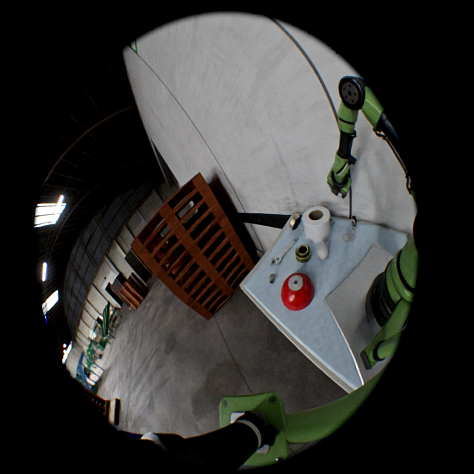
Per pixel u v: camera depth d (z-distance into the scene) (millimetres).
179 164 2408
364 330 99
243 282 604
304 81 150
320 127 253
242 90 369
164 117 1206
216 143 920
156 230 1109
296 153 449
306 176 488
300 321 289
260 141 580
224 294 1695
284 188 690
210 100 552
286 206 781
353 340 113
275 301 411
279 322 339
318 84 119
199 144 1146
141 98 1116
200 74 374
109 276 9463
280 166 599
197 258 1398
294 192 636
